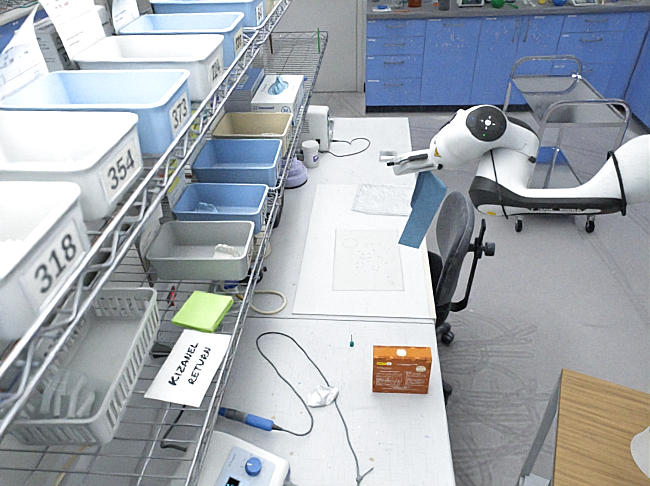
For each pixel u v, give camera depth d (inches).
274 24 39.61
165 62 24.67
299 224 67.04
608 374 84.25
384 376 43.28
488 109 33.62
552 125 102.05
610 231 116.60
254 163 48.39
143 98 23.77
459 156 36.40
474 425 77.45
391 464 39.39
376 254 60.73
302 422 42.70
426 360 41.53
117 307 31.09
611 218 120.81
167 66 24.80
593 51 157.81
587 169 140.48
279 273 58.88
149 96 23.70
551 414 56.40
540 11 151.04
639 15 150.47
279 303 54.72
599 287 101.45
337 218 67.47
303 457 40.14
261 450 37.97
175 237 37.44
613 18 151.51
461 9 154.79
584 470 43.94
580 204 32.45
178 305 46.61
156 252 34.92
